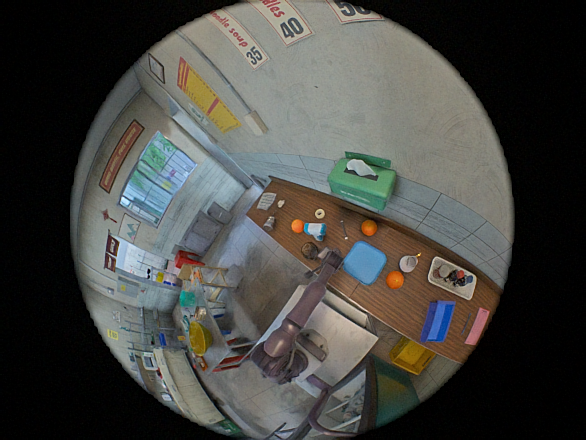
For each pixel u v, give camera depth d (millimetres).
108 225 933
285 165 793
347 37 84
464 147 101
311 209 848
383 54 84
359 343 461
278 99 347
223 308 1668
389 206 476
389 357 632
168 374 686
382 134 257
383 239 565
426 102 111
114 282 1041
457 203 202
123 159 900
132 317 1190
